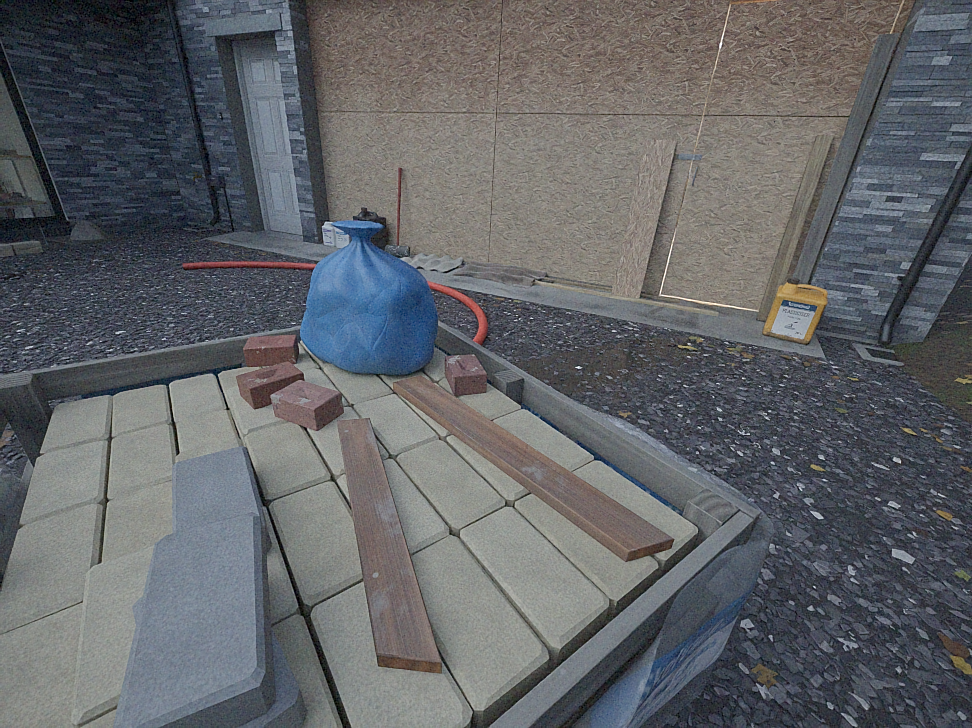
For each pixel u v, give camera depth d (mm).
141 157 5435
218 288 3417
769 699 949
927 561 1318
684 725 897
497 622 487
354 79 4326
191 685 328
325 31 4269
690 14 2987
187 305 3047
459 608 499
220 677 334
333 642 457
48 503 674
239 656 348
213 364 1098
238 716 339
